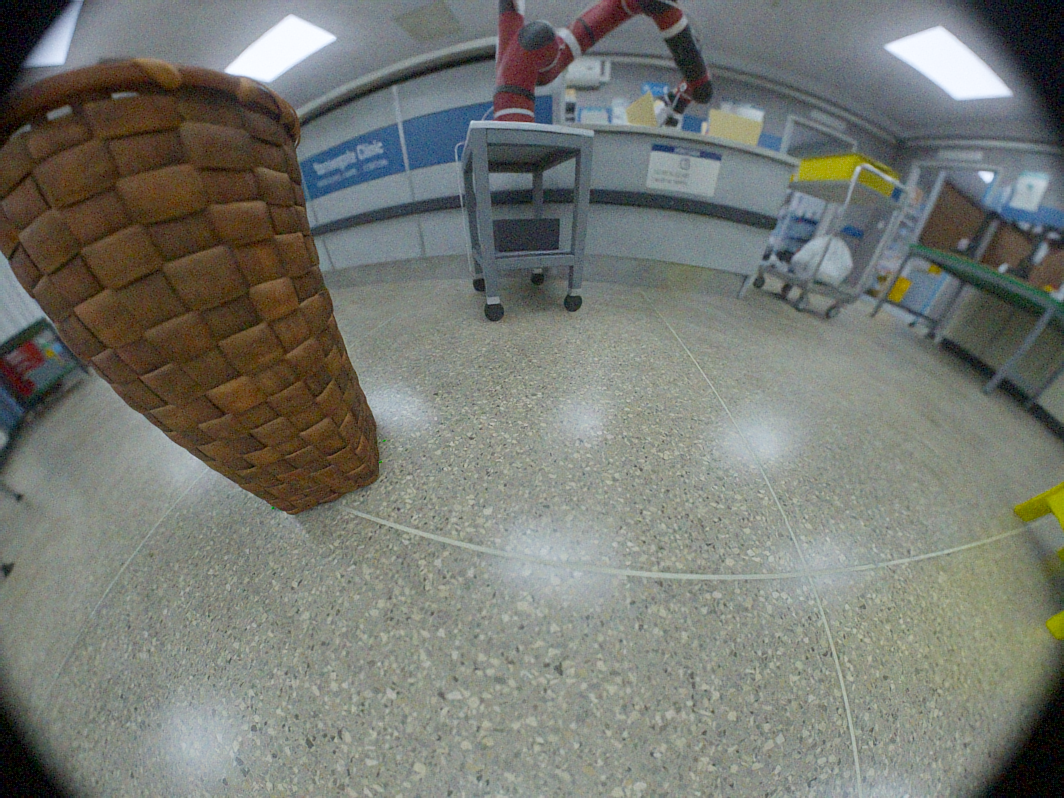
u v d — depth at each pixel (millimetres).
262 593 205
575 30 414
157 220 67
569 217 1043
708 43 1213
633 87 1871
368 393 516
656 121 730
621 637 195
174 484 301
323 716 129
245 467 204
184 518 255
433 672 174
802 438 371
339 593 222
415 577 244
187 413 138
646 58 1586
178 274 91
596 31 414
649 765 108
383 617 209
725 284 1096
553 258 710
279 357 175
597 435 406
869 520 228
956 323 860
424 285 1310
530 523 295
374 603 219
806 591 189
